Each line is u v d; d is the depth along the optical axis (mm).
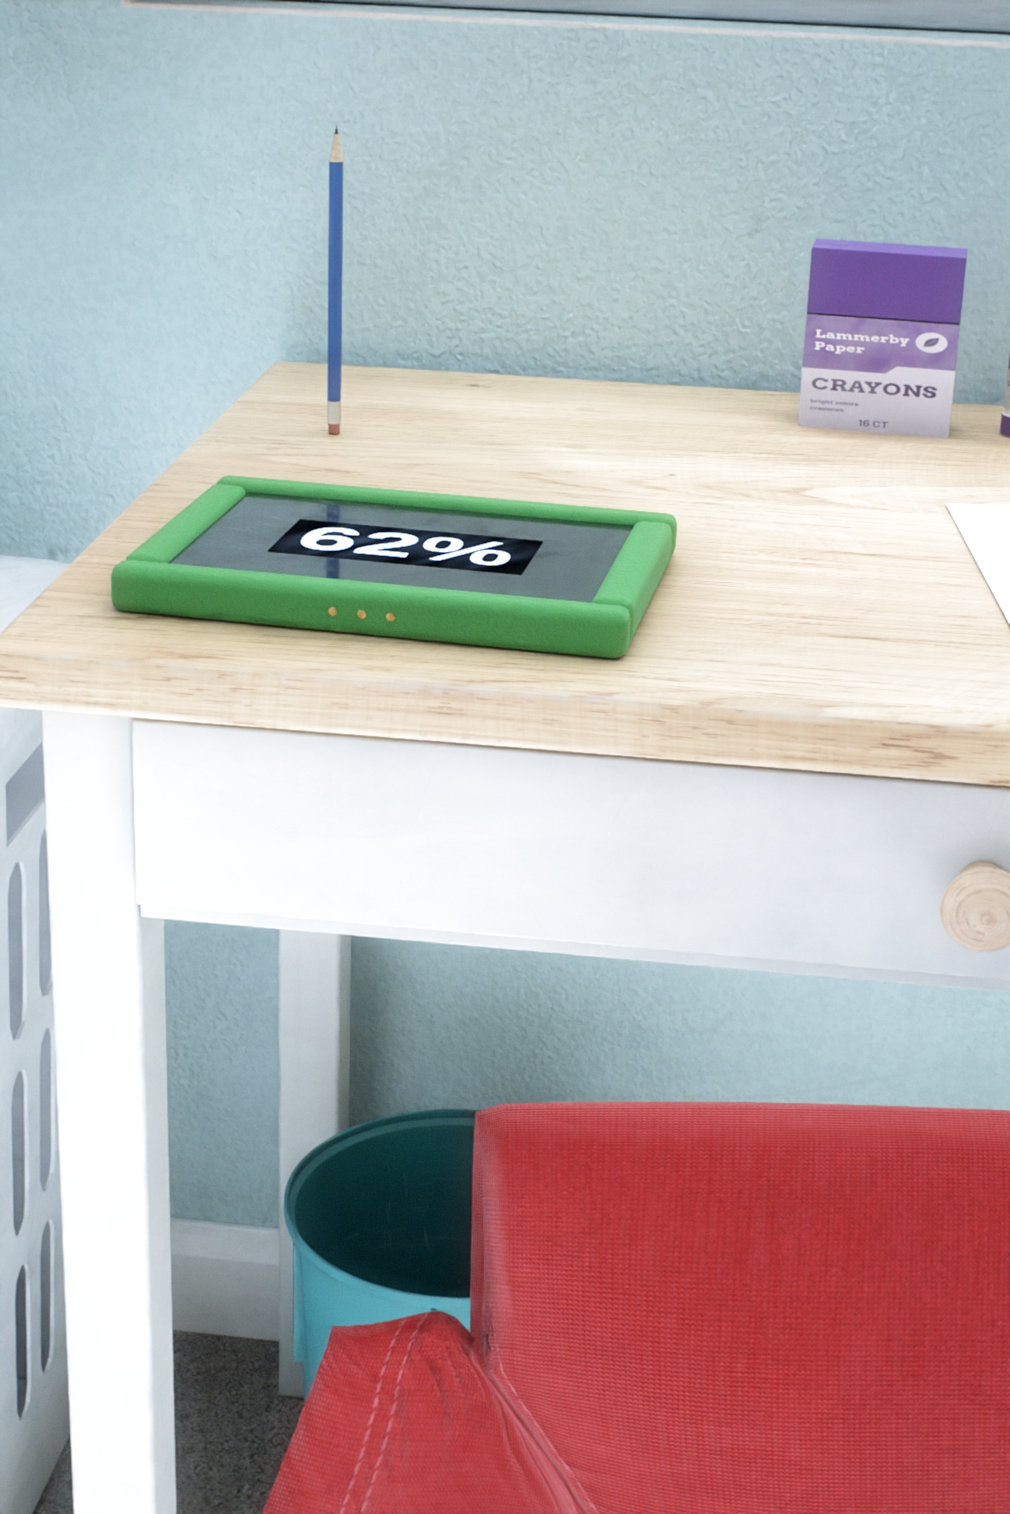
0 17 1418
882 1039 1581
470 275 1437
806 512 1178
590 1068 1616
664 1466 512
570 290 1432
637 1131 517
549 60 1387
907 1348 504
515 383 1414
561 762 954
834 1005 1577
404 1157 1543
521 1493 550
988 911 918
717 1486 510
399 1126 1537
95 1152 1068
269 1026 1637
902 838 947
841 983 1571
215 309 1464
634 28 1375
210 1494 1557
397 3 1435
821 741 924
